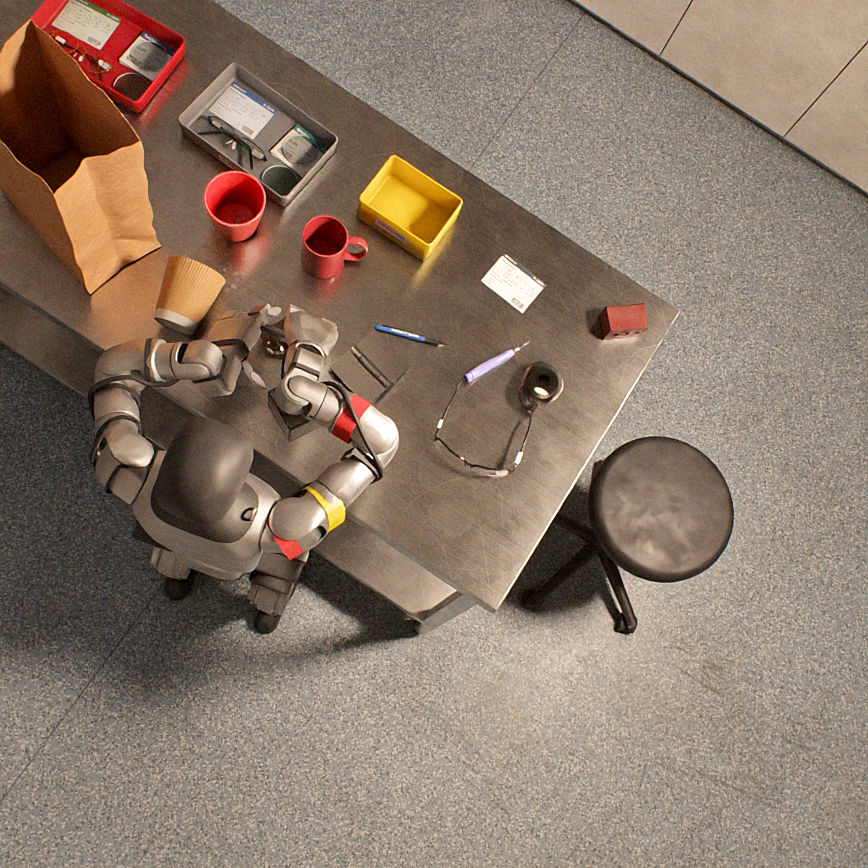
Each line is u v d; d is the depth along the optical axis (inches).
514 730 104.34
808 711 109.89
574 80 126.53
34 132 69.84
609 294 79.40
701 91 129.15
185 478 53.80
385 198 78.34
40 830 95.04
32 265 72.58
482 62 125.07
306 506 61.74
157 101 77.53
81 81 62.92
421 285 77.02
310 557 105.66
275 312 71.16
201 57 79.12
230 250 75.29
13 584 100.34
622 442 114.72
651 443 91.22
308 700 101.87
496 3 127.68
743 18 113.90
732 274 122.81
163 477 54.33
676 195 124.50
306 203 77.29
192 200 75.86
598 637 108.32
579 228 121.12
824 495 116.99
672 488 90.39
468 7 126.85
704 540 89.57
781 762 107.94
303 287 75.44
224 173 72.67
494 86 124.44
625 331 76.91
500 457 74.40
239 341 67.04
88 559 102.08
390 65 122.85
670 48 123.15
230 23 80.33
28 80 65.89
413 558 72.22
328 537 98.58
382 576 98.42
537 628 107.52
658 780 105.35
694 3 115.87
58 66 64.76
